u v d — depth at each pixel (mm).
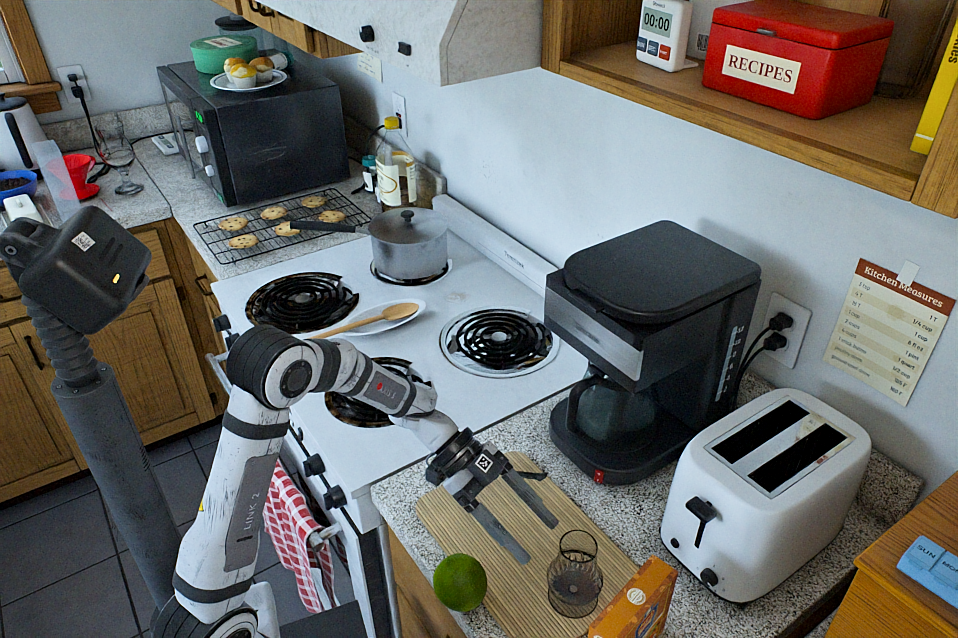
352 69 2132
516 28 861
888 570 759
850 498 942
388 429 1210
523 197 1588
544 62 894
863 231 936
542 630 898
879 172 583
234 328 1569
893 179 575
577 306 992
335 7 1010
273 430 680
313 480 1306
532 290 1579
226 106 1771
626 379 953
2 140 2017
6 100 2018
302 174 1980
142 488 703
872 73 697
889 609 760
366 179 1978
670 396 1160
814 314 1044
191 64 2089
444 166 1851
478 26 829
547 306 1057
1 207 1942
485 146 1650
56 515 2190
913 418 967
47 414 2055
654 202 1245
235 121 1801
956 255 847
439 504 1068
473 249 1736
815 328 1051
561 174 1443
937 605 724
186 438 2469
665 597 832
